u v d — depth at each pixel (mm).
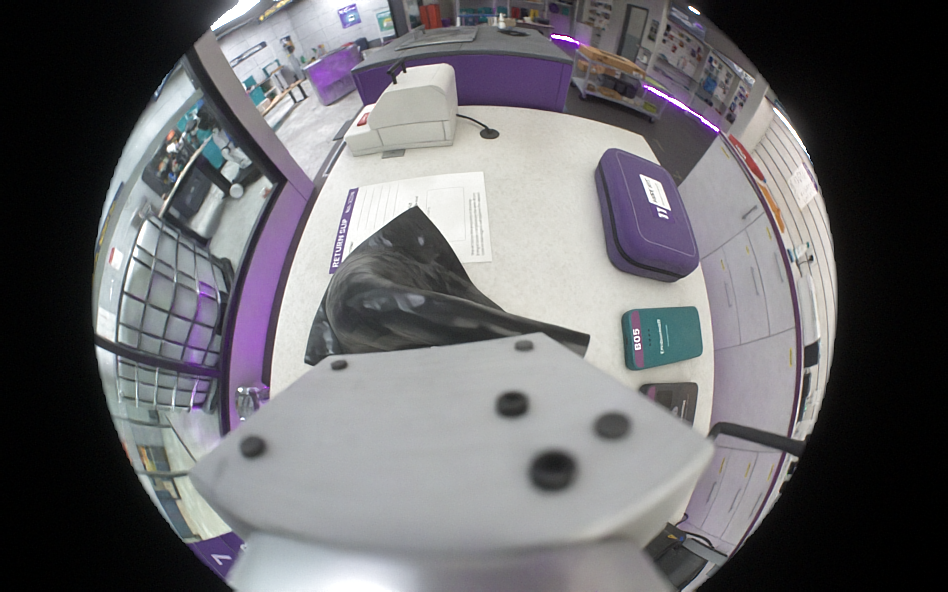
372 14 2426
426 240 273
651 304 236
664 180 224
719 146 555
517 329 95
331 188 326
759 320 469
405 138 314
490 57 267
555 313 243
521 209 284
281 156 1116
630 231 204
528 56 252
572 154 315
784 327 269
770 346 361
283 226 1327
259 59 1726
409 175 316
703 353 207
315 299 267
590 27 2194
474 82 328
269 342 1216
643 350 204
